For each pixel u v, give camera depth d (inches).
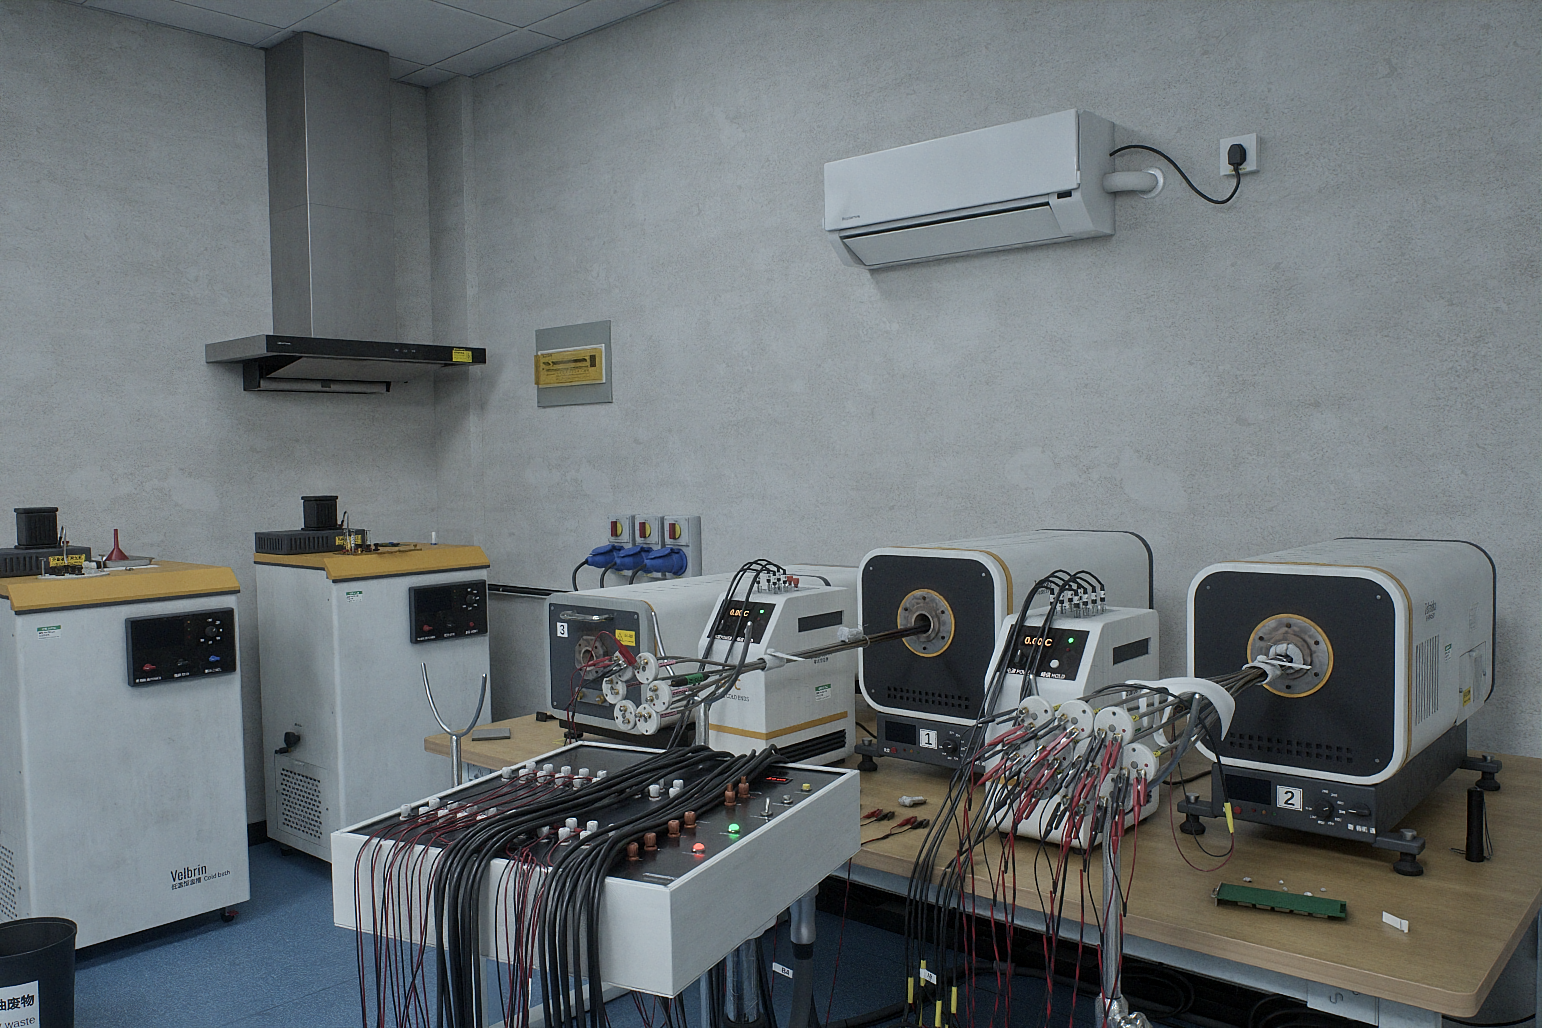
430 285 200.40
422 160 198.81
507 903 50.74
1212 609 77.74
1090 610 83.08
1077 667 75.82
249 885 148.23
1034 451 130.58
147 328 166.63
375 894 54.10
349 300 176.69
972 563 89.52
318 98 172.42
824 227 137.71
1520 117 99.14
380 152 179.99
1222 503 117.31
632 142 169.96
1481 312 101.79
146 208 166.20
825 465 149.75
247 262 177.09
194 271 171.33
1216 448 117.45
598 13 167.20
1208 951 63.44
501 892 50.85
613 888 48.28
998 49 131.09
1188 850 76.61
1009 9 129.97
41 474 156.90
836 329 147.61
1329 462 110.56
